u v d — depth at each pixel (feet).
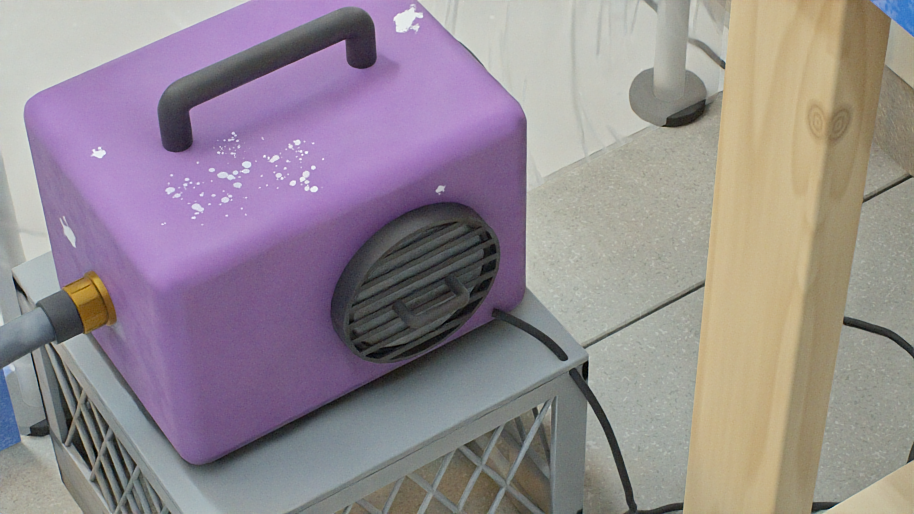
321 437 5.548
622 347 6.925
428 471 6.623
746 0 4.083
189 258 4.957
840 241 4.310
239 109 5.262
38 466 6.662
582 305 7.042
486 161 5.265
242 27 5.453
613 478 6.592
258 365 5.269
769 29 4.058
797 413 4.654
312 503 5.436
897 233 7.219
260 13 5.486
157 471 5.488
